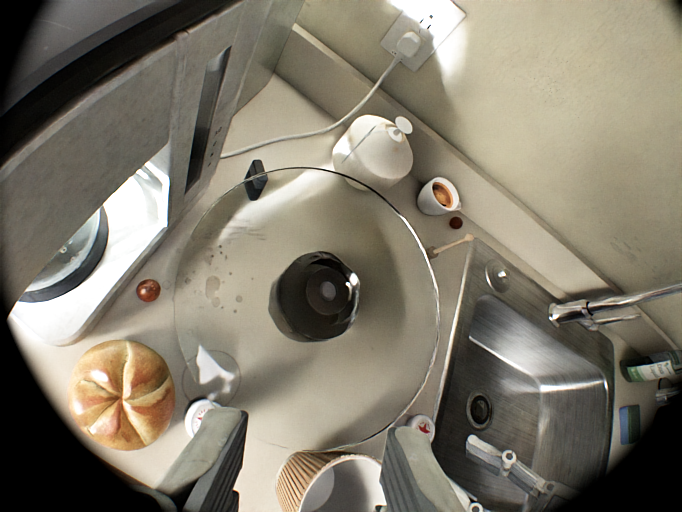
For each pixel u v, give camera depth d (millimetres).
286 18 408
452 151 567
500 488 614
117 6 107
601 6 345
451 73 482
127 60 119
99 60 102
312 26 505
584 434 638
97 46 99
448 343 510
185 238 386
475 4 401
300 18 502
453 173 596
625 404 685
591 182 524
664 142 425
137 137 164
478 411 672
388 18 455
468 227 656
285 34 451
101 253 296
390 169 468
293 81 574
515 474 322
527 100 468
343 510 303
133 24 110
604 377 679
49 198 121
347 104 568
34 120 89
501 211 621
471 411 667
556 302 696
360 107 516
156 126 177
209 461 70
